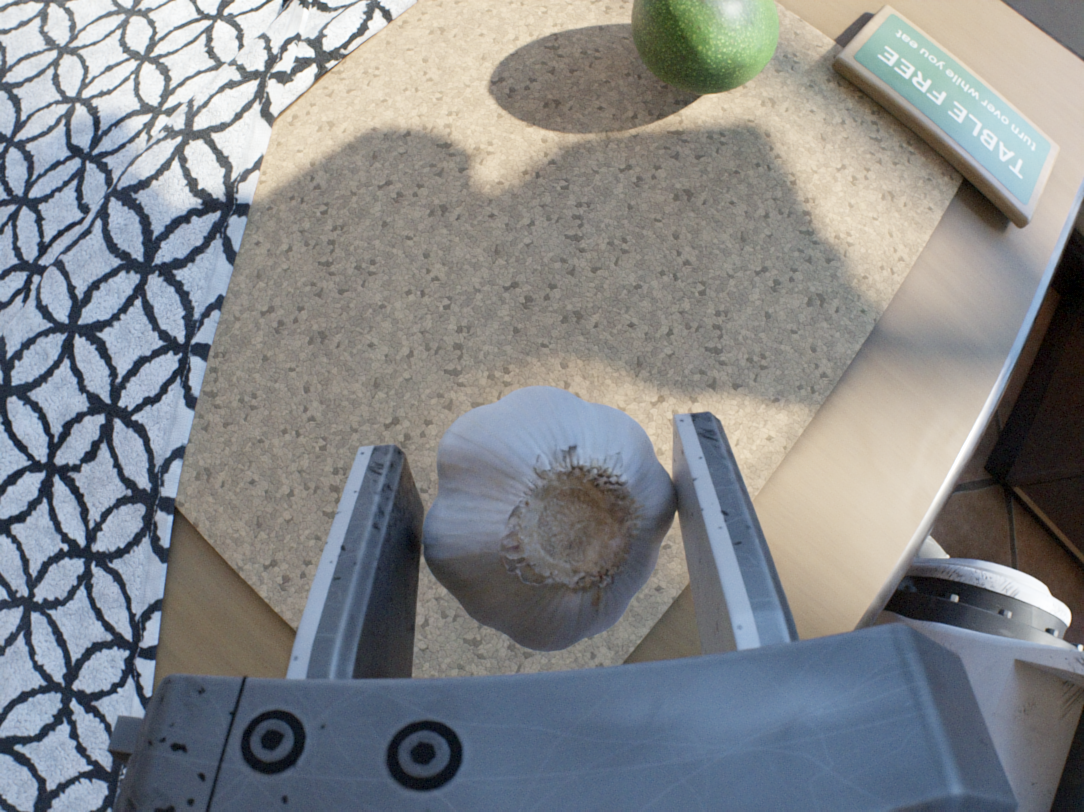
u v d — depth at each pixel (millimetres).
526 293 282
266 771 63
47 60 306
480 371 275
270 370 274
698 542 110
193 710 69
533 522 115
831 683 65
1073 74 324
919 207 295
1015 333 289
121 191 270
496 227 287
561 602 116
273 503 264
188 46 306
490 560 115
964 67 306
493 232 286
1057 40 329
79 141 295
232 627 258
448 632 256
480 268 283
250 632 258
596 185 292
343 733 67
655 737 63
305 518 263
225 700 70
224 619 258
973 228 299
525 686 70
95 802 235
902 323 287
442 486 126
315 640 90
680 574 262
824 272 286
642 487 121
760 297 283
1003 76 320
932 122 291
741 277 285
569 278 283
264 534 261
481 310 280
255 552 260
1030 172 291
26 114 299
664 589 261
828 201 293
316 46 289
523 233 287
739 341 280
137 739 76
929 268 293
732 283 284
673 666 69
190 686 72
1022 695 248
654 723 64
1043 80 322
